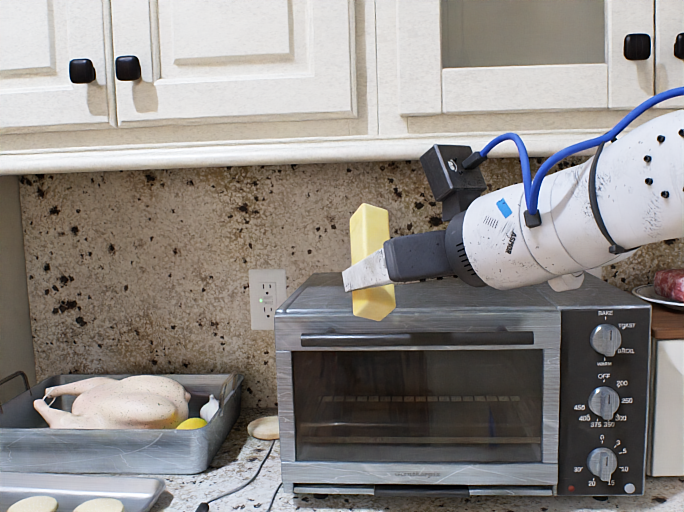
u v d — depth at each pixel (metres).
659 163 0.331
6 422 1.039
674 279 0.937
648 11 0.775
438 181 0.508
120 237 1.202
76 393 1.083
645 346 0.757
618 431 0.772
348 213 1.165
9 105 0.849
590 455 0.774
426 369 1.113
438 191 0.509
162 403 1.007
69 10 0.828
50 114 0.846
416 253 0.486
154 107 0.835
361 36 0.825
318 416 1.064
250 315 1.201
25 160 0.865
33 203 1.207
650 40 0.755
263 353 1.208
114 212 1.197
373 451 0.931
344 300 0.846
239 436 1.081
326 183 1.162
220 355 1.215
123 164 0.851
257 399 1.219
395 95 0.831
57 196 1.202
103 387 1.049
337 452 0.932
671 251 1.130
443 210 0.518
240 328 1.205
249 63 0.828
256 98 0.823
